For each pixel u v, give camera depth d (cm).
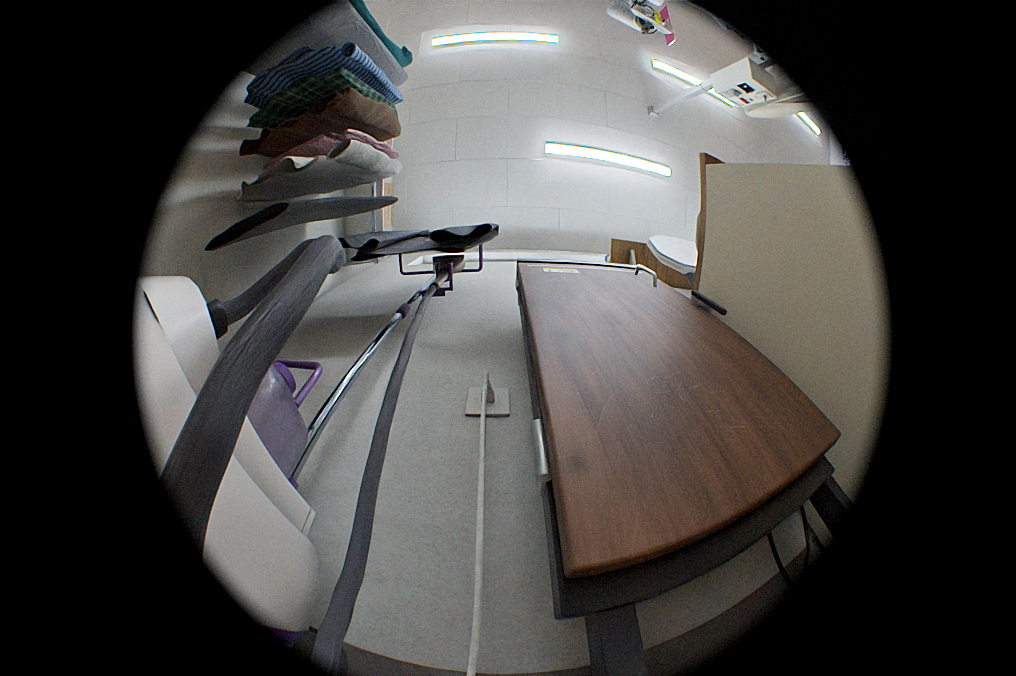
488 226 117.0
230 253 52.4
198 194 27.9
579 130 188.5
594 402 26.1
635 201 218.0
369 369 64.2
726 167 39.0
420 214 221.7
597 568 11.4
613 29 117.6
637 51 130.8
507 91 169.2
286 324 8.2
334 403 40.4
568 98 172.1
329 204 54.9
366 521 20.1
